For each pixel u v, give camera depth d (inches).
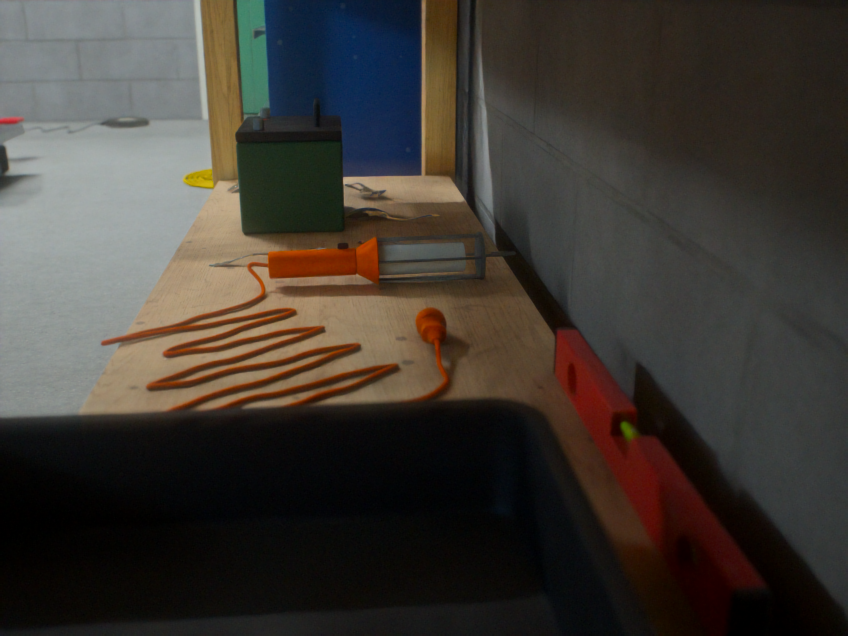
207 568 24.17
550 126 49.48
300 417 25.23
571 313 46.32
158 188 120.57
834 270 21.43
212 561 24.48
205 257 53.68
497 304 45.63
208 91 74.22
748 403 26.29
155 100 186.70
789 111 23.30
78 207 109.67
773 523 24.91
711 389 28.93
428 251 47.97
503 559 24.64
